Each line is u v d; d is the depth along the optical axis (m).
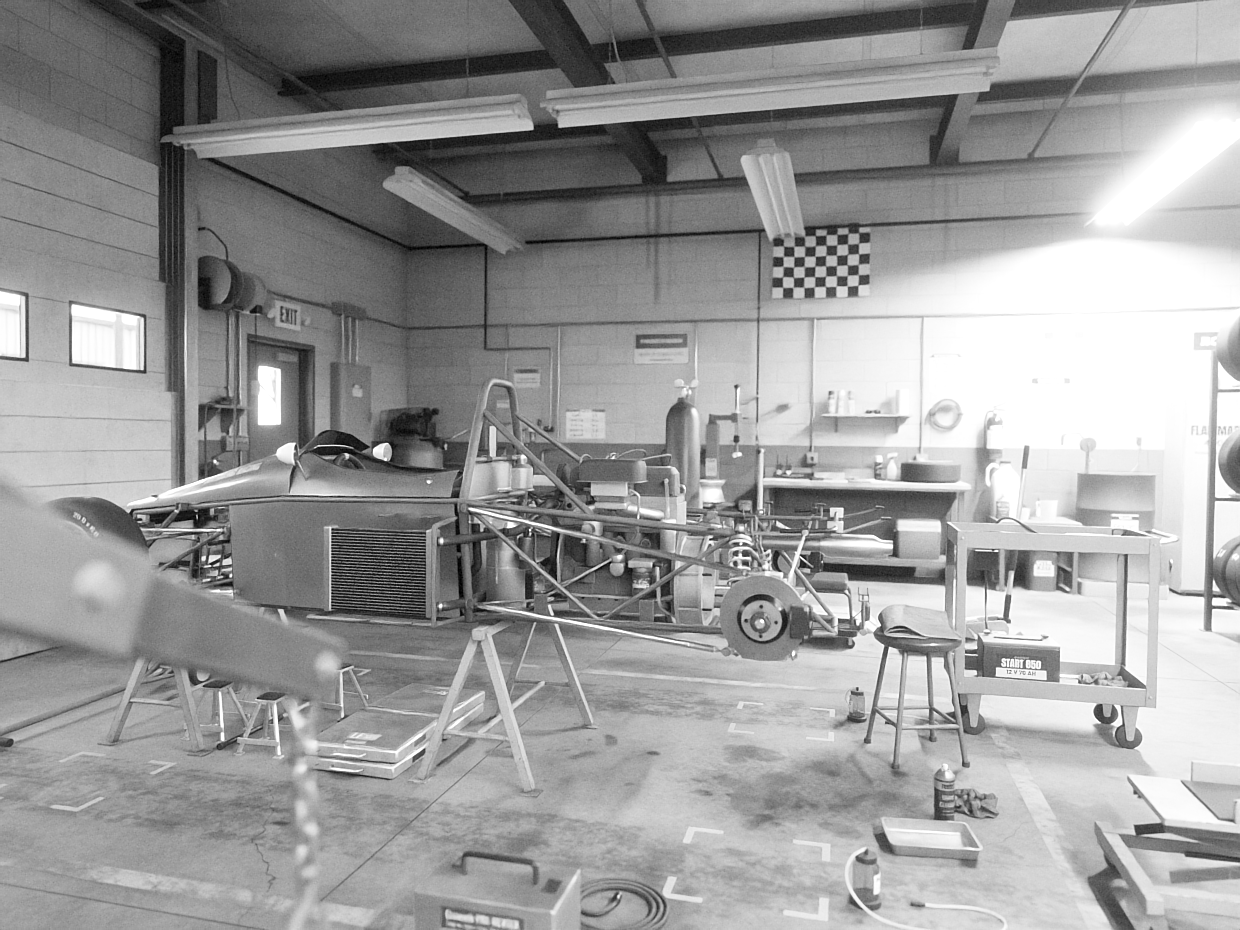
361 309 8.332
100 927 2.186
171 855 2.566
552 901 1.921
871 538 3.310
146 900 2.316
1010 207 7.871
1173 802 2.297
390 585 3.068
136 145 5.807
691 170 8.601
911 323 8.107
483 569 3.386
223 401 6.390
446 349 9.310
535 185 9.017
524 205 9.052
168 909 2.273
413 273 9.390
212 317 6.529
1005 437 7.921
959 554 3.662
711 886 2.419
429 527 3.191
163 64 5.994
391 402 9.128
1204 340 7.500
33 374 4.968
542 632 5.588
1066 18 6.050
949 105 7.284
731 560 2.795
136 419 5.636
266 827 2.756
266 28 6.299
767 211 7.319
